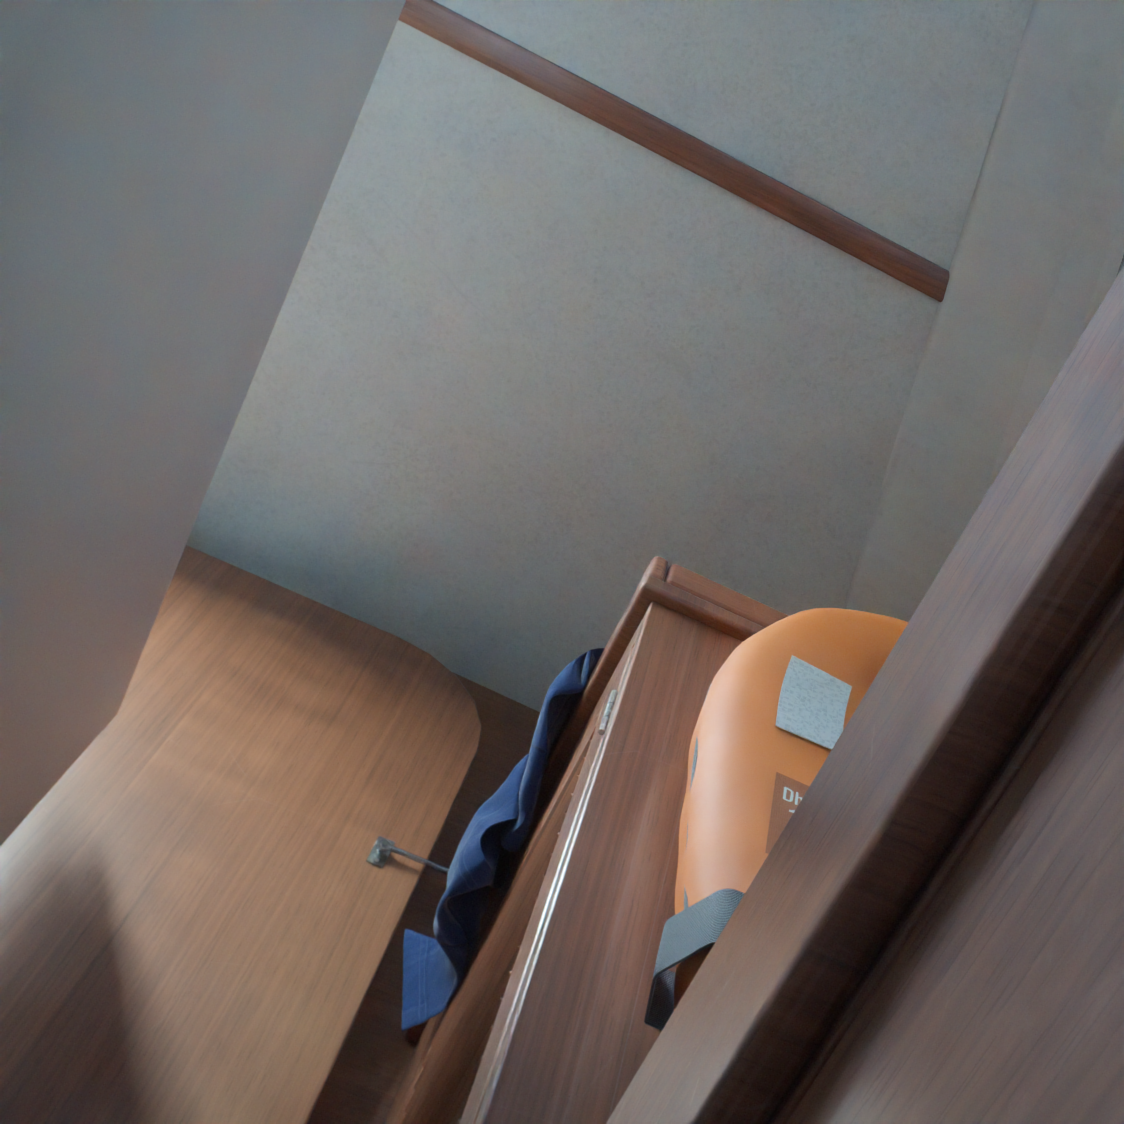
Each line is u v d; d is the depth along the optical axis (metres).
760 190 1.530
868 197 1.535
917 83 1.489
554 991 0.784
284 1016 1.183
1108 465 0.251
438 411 1.649
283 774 1.399
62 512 0.866
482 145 1.533
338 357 1.628
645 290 1.585
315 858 1.333
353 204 1.562
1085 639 0.261
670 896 0.887
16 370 0.701
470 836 1.159
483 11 1.482
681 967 0.775
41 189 0.634
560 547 1.706
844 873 0.283
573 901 0.845
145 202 0.757
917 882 0.278
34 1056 1.060
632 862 0.896
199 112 0.769
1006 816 0.256
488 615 1.745
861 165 1.523
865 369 1.605
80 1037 1.088
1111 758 0.227
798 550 1.691
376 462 1.675
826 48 1.481
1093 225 1.501
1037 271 1.535
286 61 0.864
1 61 0.550
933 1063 0.236
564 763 1.212
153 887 1.226
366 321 1.611
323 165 1.051
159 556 1.137
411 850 1.396
